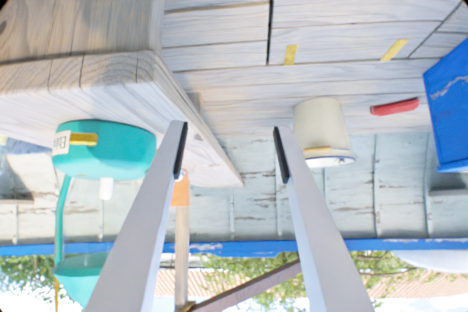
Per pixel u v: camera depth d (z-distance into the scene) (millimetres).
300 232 77
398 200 1433
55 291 280
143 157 286
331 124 830
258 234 1513
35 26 238
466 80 540
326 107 851
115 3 232
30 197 1593
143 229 68
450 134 600
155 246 65
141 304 54
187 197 646
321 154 803
